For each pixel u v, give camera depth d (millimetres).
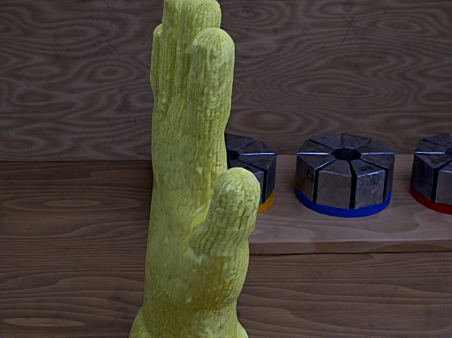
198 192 778
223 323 819
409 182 1188
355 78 1217
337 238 1088
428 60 1215
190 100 755
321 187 1116
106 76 1195
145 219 1135
